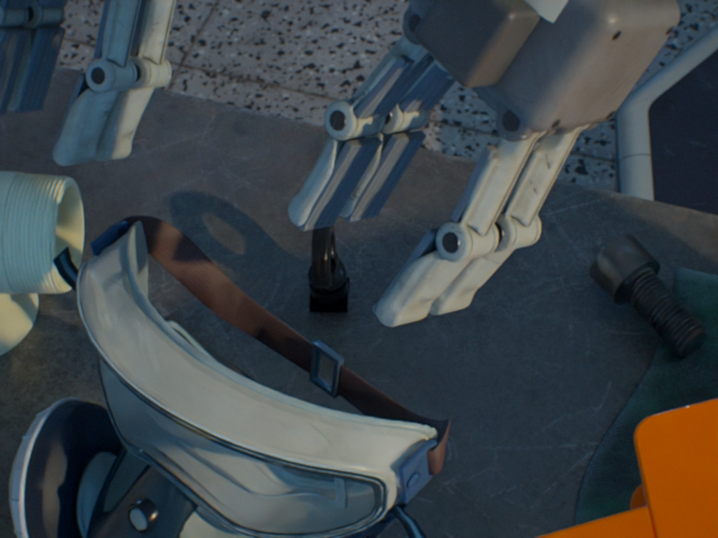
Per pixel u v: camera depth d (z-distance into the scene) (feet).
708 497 2.662
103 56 3.240
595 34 2.449
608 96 2.579
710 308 3.462
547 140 2.656
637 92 6.395
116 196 3.728
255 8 7.955
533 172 2.667
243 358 3.481
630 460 3.289
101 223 3.691
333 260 3.487
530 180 2.673
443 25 2.496
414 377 3.428
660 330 3.389
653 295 3.401
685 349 3.372
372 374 3.439
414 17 2.614
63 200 3.447
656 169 6.174
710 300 3.472
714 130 6.252
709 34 6.525
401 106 2.777
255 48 7.822
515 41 2.486
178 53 7.838
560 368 3.416
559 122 2.533
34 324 3.561
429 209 3.651
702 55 6.451
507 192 2.607
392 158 2.811
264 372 3.459
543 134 2.575
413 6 2.610
